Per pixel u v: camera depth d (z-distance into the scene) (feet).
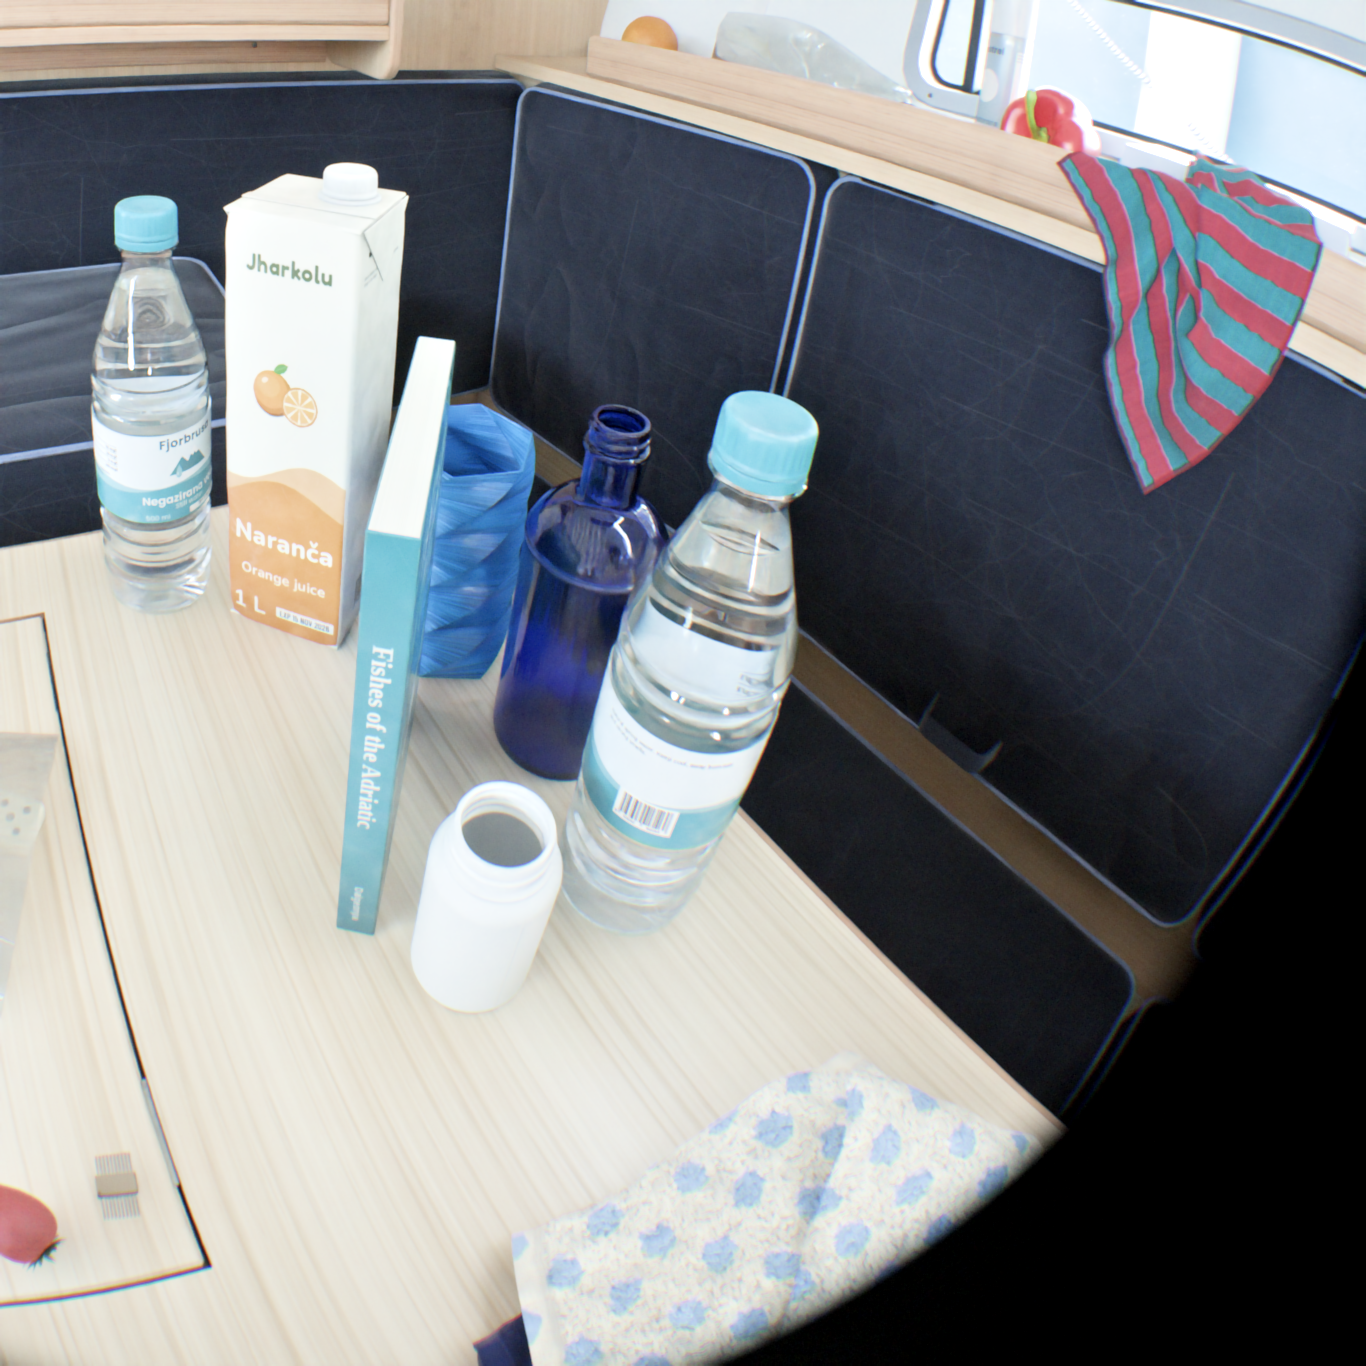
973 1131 0.371
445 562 1.254
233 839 1.019
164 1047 0.734
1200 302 1.225
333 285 1.188
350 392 1.226
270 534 1.354
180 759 1.141
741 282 2.718
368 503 1.397
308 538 1.325
